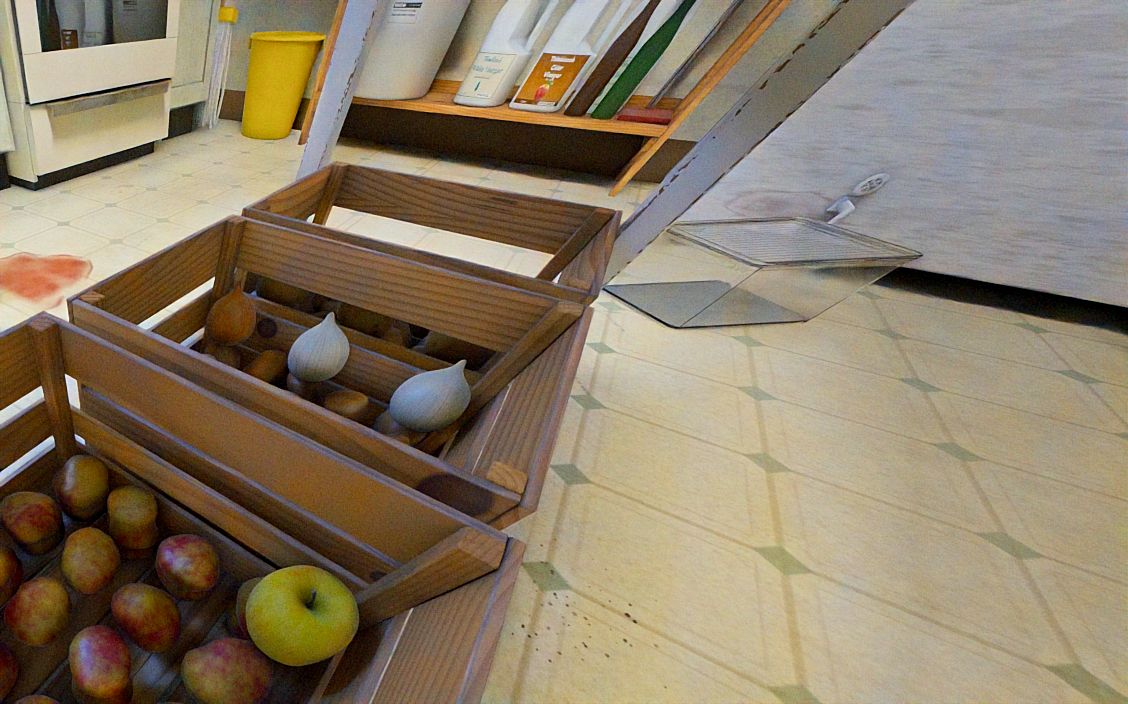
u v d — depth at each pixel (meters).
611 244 0.401
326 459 0.227
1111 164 0.612
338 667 0.279
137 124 1.308
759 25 0.878
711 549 0.435
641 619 0.388
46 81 1.017
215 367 0.280
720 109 1.079
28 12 0.906
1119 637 0.374
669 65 1.086
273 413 0.272
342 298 0.439
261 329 0.530
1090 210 0.639
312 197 0.597
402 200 0.574
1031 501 0.471
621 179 1.128
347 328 0.491
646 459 0.517
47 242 0.974
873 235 0.763
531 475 0.216
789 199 0.794
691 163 0.397
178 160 1.420
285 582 0.244
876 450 0.523
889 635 0.377
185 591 0.345
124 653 0.288
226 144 1.556
